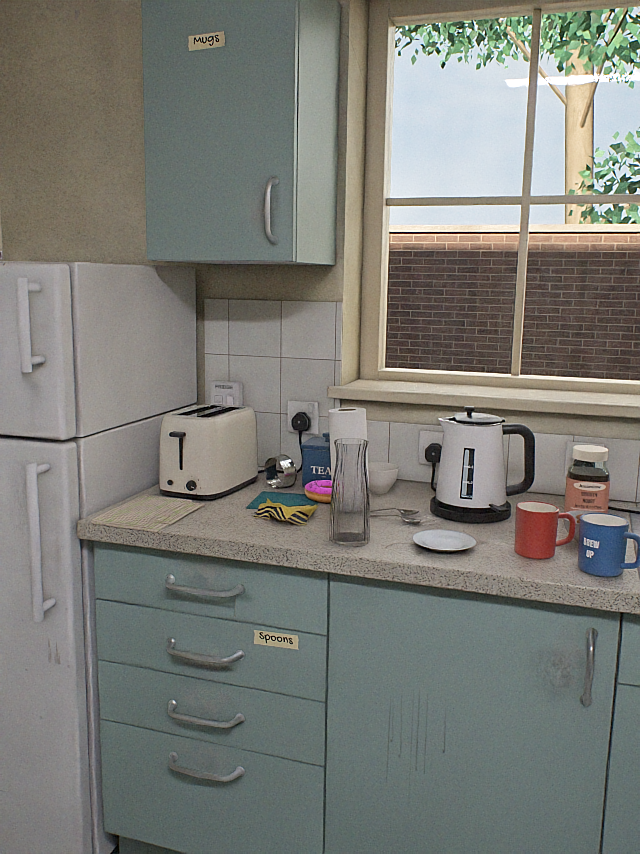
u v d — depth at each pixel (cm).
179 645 171.2
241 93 174.6
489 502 173.8
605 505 170.9
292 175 174.1
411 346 822.5
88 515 176.2
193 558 166.5
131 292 186.1
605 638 142.2
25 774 184.5
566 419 194.5
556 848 151.7
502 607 147.3
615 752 145.1
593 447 173.7
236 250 181.0
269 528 167.4
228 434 189.4
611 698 143.7
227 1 172.3
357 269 217.6
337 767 163.9
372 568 150.4
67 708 177.4
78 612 175.3
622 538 141.7
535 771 150.5
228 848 175.9
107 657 177.8
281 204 175.9
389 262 815.3
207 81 176.6
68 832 183.3
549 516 149.6
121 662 176.8
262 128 174.5
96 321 173.8
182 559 167.4
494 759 152.7
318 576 158.1
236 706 169.2
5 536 174.9
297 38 170.2
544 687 147.3
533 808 151.8
